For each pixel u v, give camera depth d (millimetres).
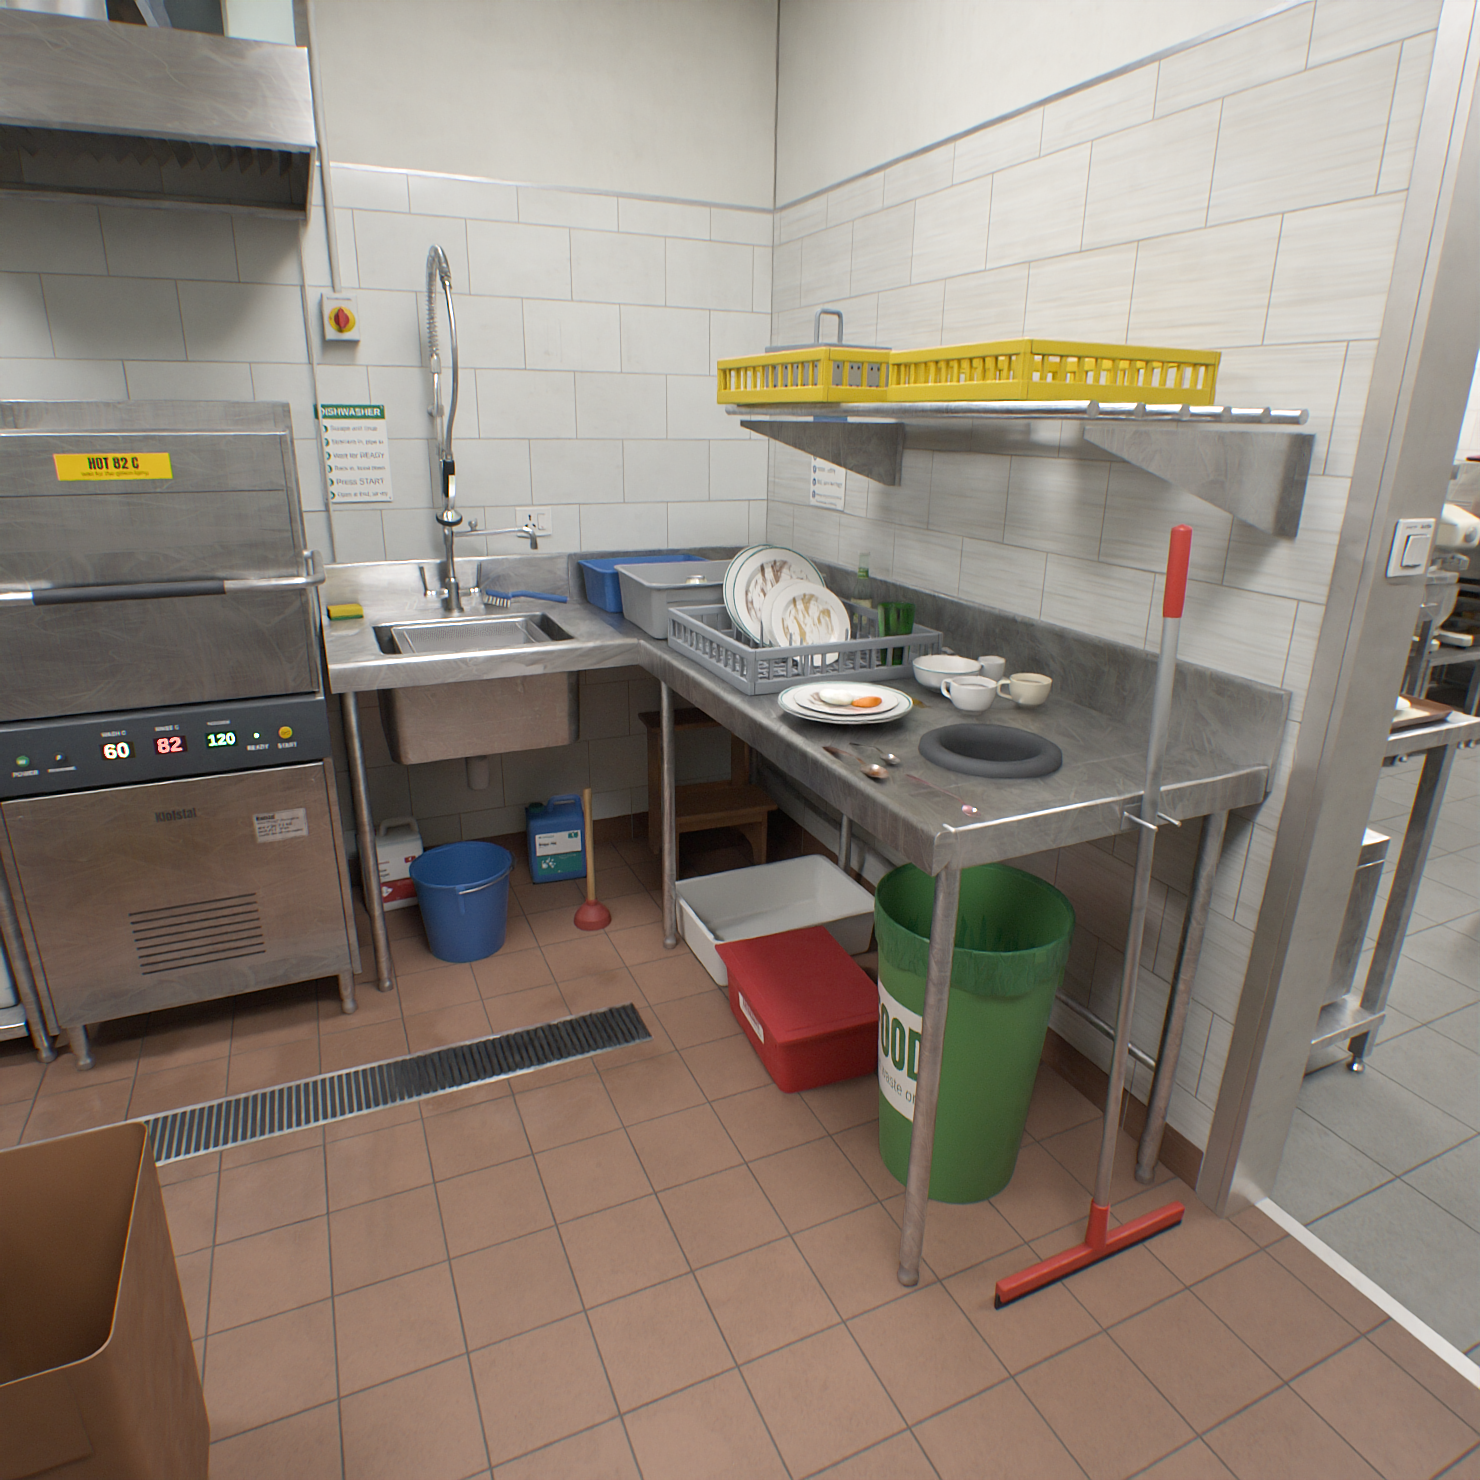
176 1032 2299
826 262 2714
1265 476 1470
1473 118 1208
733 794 3182
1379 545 1385
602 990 2509
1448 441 1382
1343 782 1526
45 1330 1257
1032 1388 1475
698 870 3187
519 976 2565
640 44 2662
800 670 2143
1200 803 1535
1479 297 1317
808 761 1634
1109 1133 1611
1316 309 1437
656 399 2983
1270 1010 1650
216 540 1955
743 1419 1424
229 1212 1779
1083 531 1939
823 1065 2132
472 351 2717
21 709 1895
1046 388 1415
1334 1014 2156
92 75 1598
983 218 2093
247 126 1713
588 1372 1492
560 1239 1740
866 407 1732
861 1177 1897
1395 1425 1413
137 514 1882
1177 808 1514
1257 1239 1754
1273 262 1490
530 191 2654
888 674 2140
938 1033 1479
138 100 1635
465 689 2396
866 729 1801
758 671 2152
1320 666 1492
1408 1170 1919
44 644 1879
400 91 2457
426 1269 1670
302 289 2495
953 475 2305
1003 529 2163
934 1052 1491
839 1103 2105
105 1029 2302
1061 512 1989
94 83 1602
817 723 1832
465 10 2462
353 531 2727
